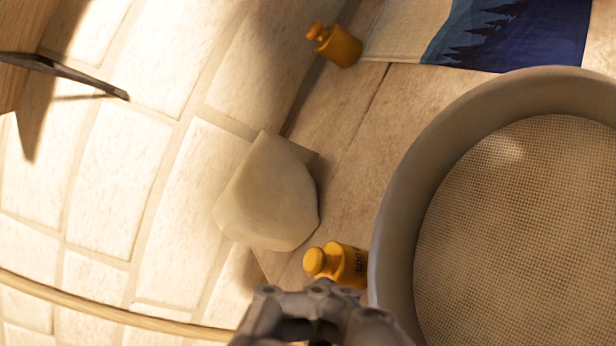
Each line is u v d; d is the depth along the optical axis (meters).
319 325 0.160
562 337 0.111
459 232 0.196
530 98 0.154
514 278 0.151
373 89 0.341
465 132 0.196
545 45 0.169
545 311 0.126
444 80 0.254
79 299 0.392
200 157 0.440
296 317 0.153
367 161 0.309
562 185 0.141
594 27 0.133
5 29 0.161
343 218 0.311
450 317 0.177
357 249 0.252
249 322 0.121
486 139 0.199
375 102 0.330
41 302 0.371
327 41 0.362
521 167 0.169
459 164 0.213
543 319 0.125
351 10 0.457
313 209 0.337
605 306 0.097
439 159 0.209
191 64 0.383
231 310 0.568
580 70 0.107
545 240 0.142
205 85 0.407
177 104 0.395
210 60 0.397
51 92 0.298
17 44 0.198
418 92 0.279
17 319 0.349
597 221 0.116
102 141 0.359
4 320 0.336
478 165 0.199
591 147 0.128
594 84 0.103
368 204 0.288
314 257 0.231
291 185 0.341
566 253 0.128
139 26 0.329
